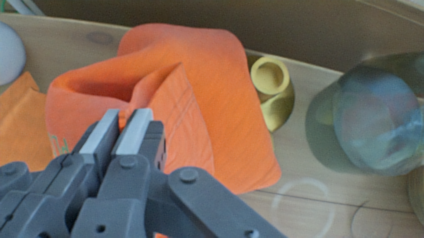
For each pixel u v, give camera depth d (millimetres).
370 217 288
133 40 237
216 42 238
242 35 370
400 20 248
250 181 249
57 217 71
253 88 230
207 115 212
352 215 288
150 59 194
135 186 78
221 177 238
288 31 333
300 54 386
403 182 295
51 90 204
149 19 373
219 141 222
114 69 198
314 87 307
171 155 151
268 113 291
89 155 94
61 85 211
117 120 116
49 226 66
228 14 326
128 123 112
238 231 64
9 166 82
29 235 58
